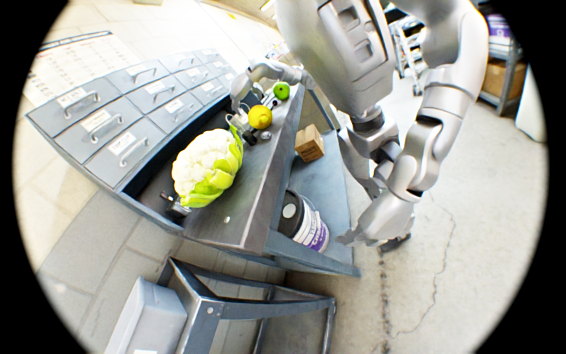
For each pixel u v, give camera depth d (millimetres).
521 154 285
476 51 61
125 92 264
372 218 177
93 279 213
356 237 206
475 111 592
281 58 1162
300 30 162
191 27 893
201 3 1099
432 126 118
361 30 140
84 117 179
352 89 203
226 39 1297
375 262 627
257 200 186
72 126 155
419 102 1046
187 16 876
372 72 178
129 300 208
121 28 420
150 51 573
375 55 161
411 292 420
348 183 1110
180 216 397
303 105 1494
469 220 403
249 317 220
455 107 94
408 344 282
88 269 214
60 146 143
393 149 277
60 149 132
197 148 206
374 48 155
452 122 99
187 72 457
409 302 398
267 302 280
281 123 338
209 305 178
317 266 331
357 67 173
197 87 485
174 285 326
